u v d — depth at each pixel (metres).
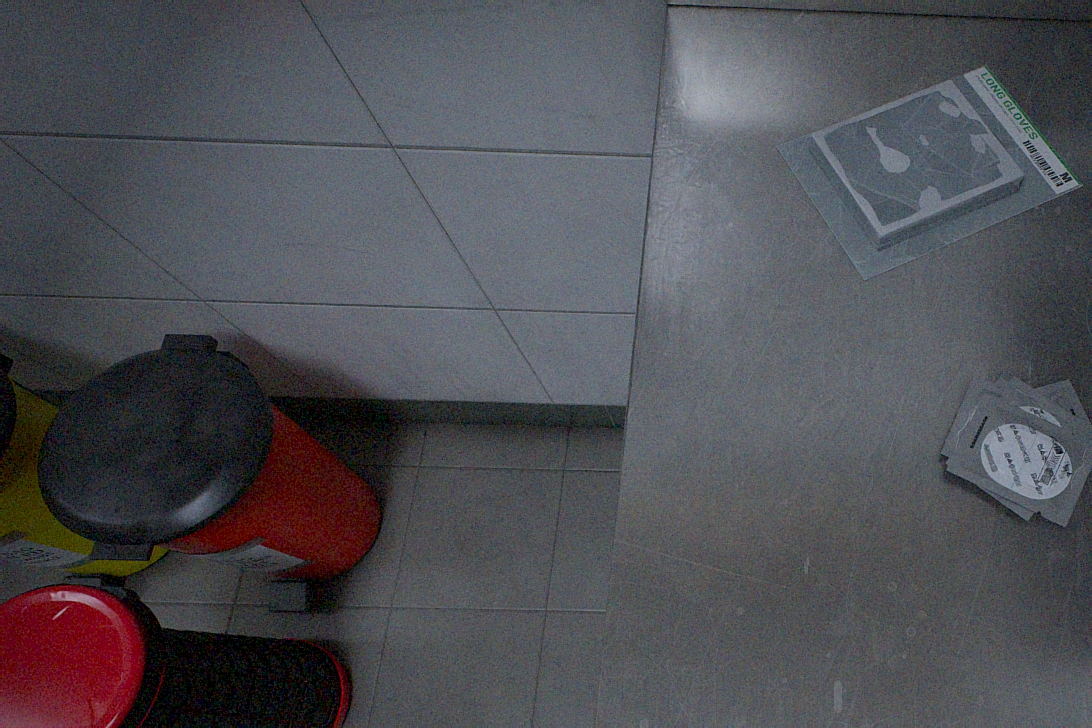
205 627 1.307
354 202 0.865
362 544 1.326
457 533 1.377
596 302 1.050
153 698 0.865
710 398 0.499
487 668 1.299
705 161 0.564
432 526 1.380
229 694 1.024
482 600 1.338
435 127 0.759
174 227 0.912
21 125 0.765
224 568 1.343
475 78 0.703
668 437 0.489
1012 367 0.514
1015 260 0.543
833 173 0.548
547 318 1.090
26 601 0.868
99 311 1.091
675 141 0.570
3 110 0.747
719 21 0.612
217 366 1.026
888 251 0.541
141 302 1.067
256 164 0.811
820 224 0.548
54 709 0.831
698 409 0.496
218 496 0.973
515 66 0.690
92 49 0.680
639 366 0.505
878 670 0.444
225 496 0.977
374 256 0.959
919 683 0.442
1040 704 0.440
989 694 0.441
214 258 0.968
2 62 0.694
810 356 0.512
